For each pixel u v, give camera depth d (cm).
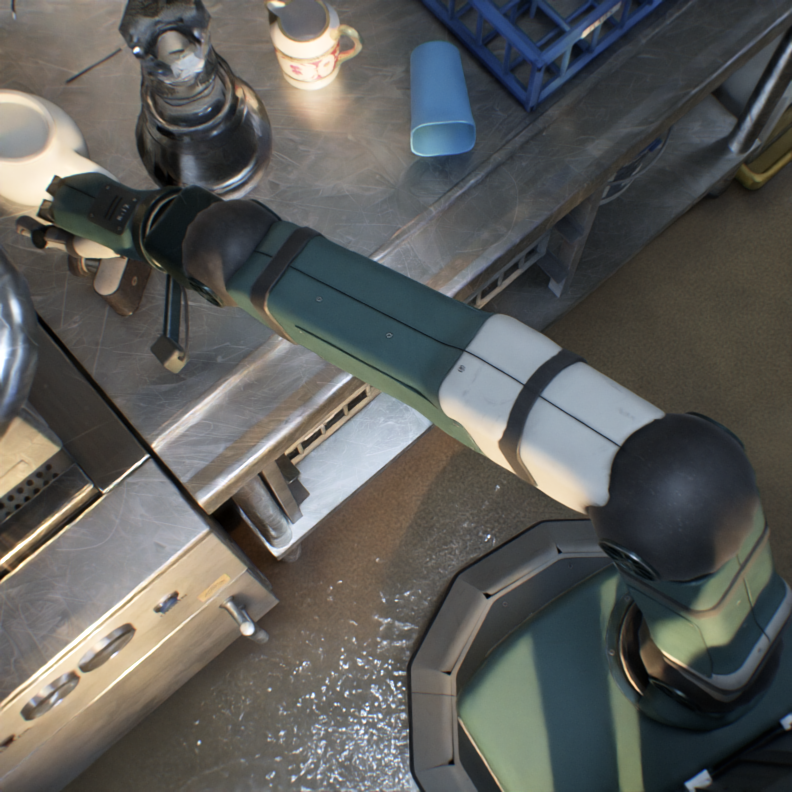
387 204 131.1
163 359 97.7
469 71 134.5
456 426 79.1
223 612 165.3
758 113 192.1
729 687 95.3
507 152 130.8
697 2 135.8
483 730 116.2
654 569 75.1
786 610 94.6
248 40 135.6
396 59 134.9
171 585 130.7
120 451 125.4
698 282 221.2
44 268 129.8
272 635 207.7
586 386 76.7
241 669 206.5
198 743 203.8
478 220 130.5
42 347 128.0
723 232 223.3
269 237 89.3
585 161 131.4
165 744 203.8
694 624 84.6
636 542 74.4
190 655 173.6
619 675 116.9
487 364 77.5
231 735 204.0
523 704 116.6
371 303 83.3
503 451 77.3
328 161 132.3
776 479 212.9
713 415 215.6
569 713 116.3
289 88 134.3
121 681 152.7
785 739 112.9
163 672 168.9
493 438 77.0
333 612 208.5
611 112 133.2
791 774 57.2
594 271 200.8
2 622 121.6
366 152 132.5
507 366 77.3
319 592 209.3
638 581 83.3
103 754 203.6
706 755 115.3
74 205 102.4
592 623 118.2
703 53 134.6
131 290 125.7
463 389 77.2
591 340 218.9
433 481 213.4
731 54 133.9
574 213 170.5
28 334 49.6
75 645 121.6
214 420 125.9
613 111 133.2
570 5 136.2
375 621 208.1
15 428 73.2
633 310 220.1
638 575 78.1
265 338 127.8
